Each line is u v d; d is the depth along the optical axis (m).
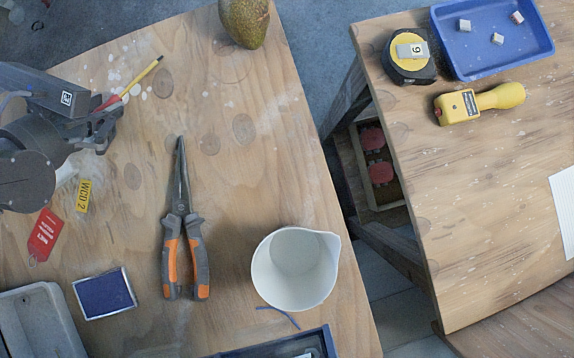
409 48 0.386
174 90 0.430
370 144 0.987
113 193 0.423
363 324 0.409
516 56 0.424
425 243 0.414
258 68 0.430
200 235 0.402
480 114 0.423
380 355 0.406
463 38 0.426
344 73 1.301
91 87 0.432
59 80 0.283
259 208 0.420
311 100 1.297
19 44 1.334
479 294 0.409
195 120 0.427
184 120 0.427
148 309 0.414
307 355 0.214
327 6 1.319
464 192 0.417
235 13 0.361
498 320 0.393
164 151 0.425
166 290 0.390
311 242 0.413
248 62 0.430
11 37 1.338
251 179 0.422
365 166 0.940
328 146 1.286
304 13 1.318
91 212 0.422
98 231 0.420
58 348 0.408
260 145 0.424
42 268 0.418
